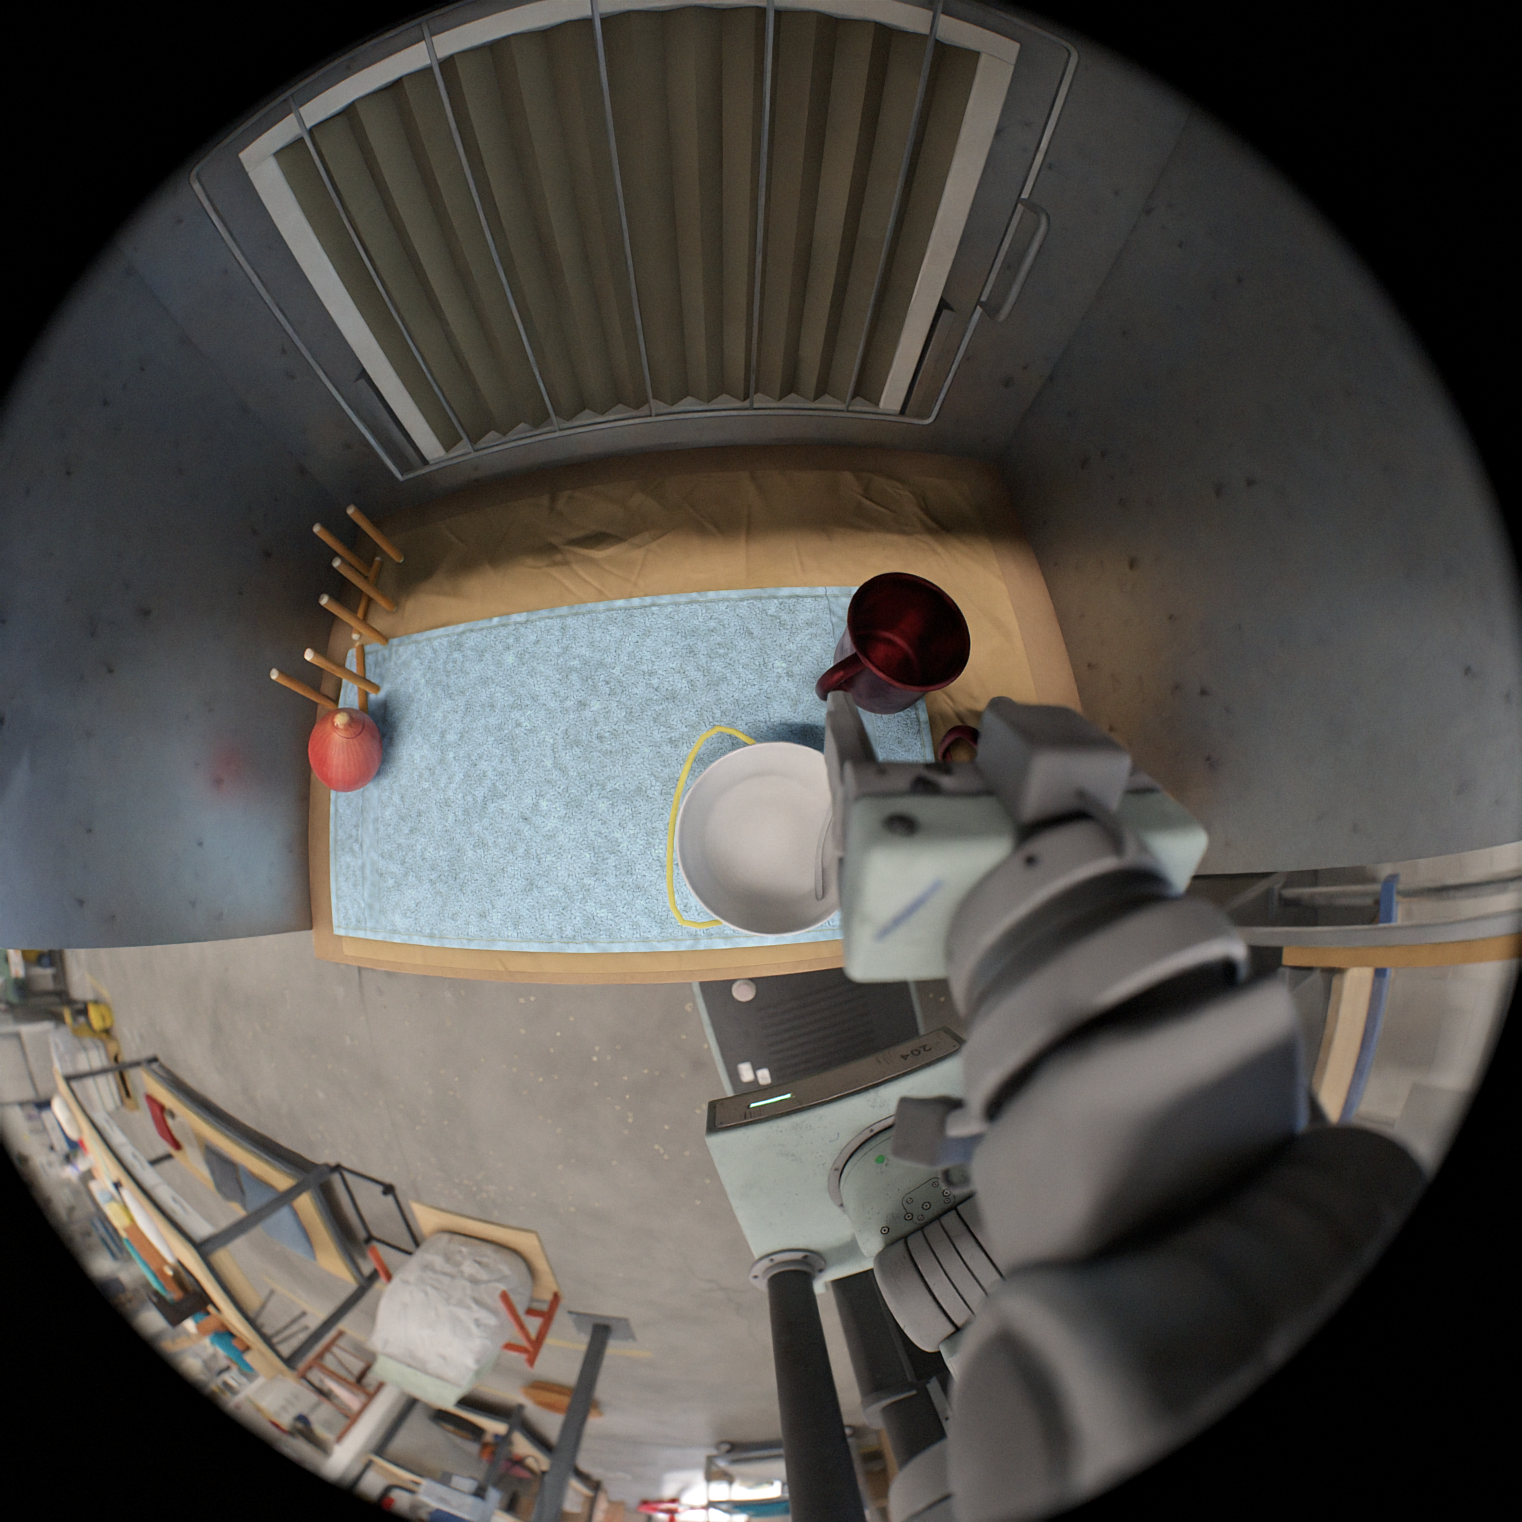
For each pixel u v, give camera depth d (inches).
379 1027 43.18
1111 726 12.91
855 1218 11.11
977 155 3.07
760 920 11.47
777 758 12.22
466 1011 44.15
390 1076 41.93
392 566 15.56
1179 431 6.68
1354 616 3.12
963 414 14.03
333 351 7.35
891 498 15.98
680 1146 41.60
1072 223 4.35
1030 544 15.80
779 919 11.54
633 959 13.03
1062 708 4.48
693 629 14.66
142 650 5.72
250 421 7.64
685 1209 39.73
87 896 3.40
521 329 8.46
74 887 2.99
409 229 4.29
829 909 11.05
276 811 11.90
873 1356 7.44
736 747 13.98
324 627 14.61
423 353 8.60
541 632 14.67
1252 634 6.49
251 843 10.47
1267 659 6.13
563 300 8.49
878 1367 6.75
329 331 6.54
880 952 4.37
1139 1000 2.02
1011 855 3.64
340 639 15.02
